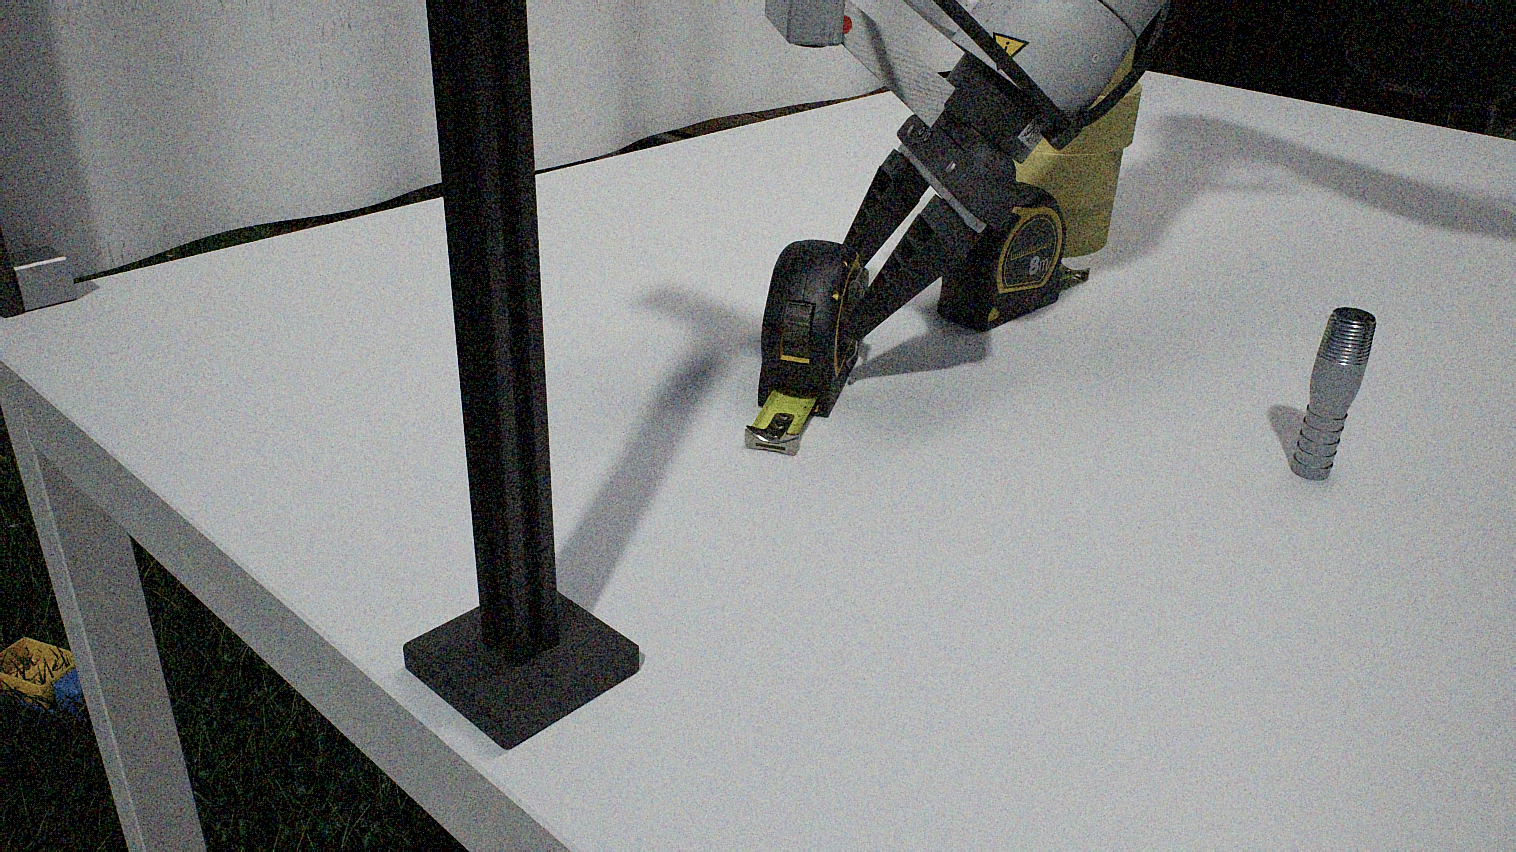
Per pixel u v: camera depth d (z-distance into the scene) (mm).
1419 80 2834
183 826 874
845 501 549
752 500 547
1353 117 1231
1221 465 590
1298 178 1031
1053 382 665
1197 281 808
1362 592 501
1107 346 710
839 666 448
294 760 1546
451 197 353
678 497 547
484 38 326
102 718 809
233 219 829
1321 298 789
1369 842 382
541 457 396
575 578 490
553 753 403
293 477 551
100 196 743
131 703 809
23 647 1694
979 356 692
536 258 365
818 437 601
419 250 809
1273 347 717
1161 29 619
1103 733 421
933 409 632
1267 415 639
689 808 384
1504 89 2808
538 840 383
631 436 595
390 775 481
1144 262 837
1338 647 468
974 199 553
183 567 579
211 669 1728
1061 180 810
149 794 844
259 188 833
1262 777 405
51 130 710
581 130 994
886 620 473
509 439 383
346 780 1516
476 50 326
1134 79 610
